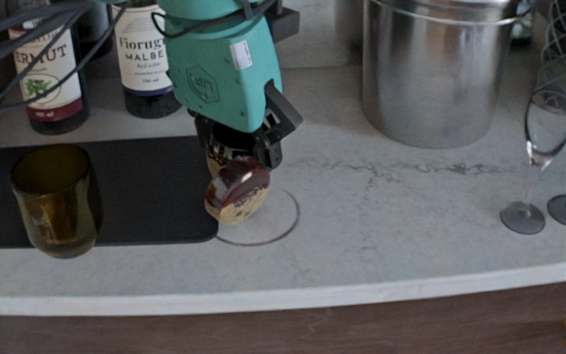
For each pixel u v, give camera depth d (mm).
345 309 553
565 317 602
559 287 569
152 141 694
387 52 644
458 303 564
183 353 576
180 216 594
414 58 624
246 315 547
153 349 570
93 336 553
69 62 671
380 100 688
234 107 531
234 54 489
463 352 616
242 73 500
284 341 575
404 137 690
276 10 563
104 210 600
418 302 557
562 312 596
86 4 402
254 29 491
